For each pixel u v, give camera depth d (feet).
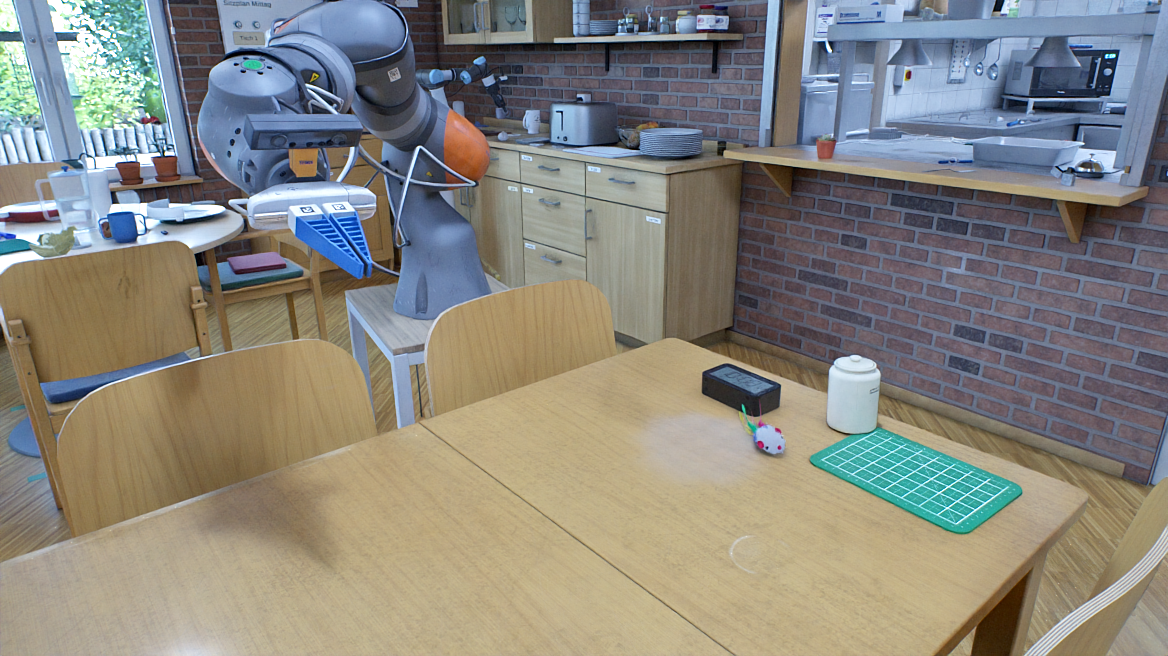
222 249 14.679
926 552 2.950
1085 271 7.774
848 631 2.551
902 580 2.795
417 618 2.623
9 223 9.203
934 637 2.522
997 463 3.581
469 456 3.676
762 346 11.312
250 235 9.256
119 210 9.933
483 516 3.199
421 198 5.504
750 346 11.497
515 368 4.724
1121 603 2.064
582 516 3.194
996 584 2.770
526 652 2.471
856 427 3.823
